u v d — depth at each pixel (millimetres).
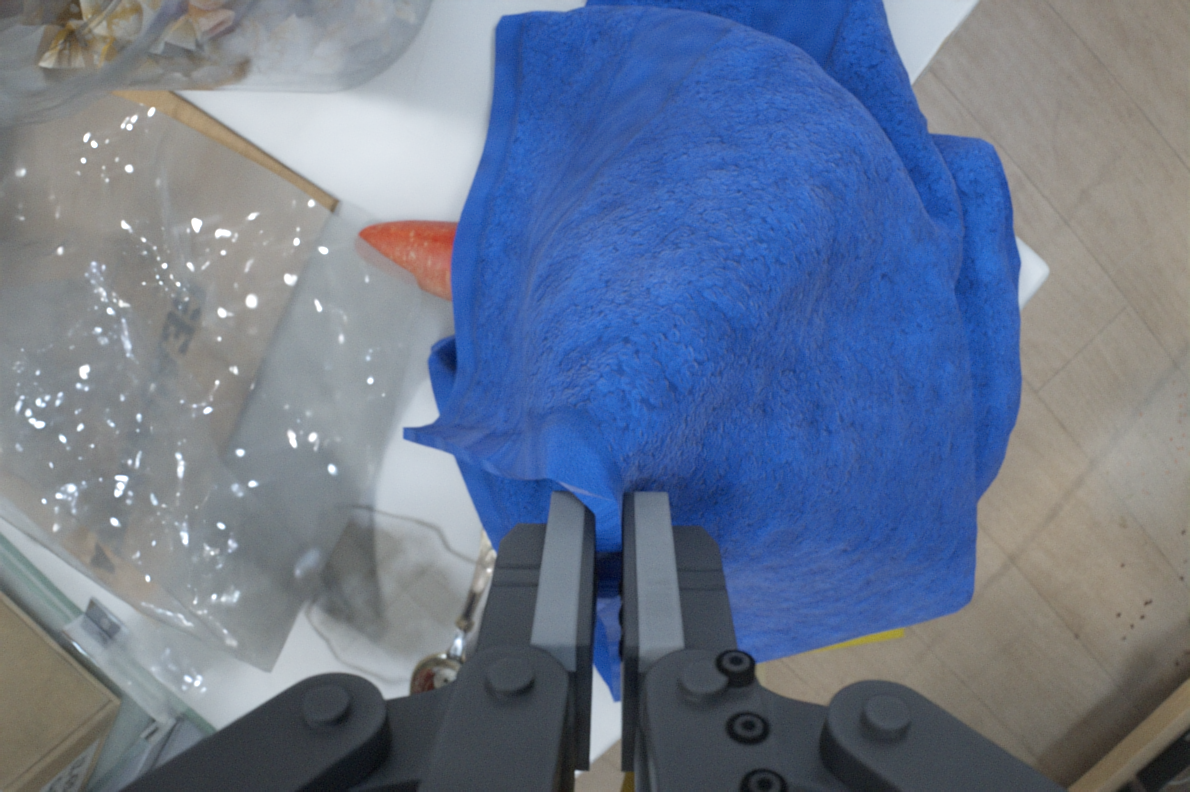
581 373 122
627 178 169
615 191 167
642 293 132
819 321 165
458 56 257
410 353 288
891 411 184
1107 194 943
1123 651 1097
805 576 200
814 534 174
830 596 223
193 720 367
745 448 145
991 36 924
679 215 150
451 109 262
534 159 239
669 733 72
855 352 177
